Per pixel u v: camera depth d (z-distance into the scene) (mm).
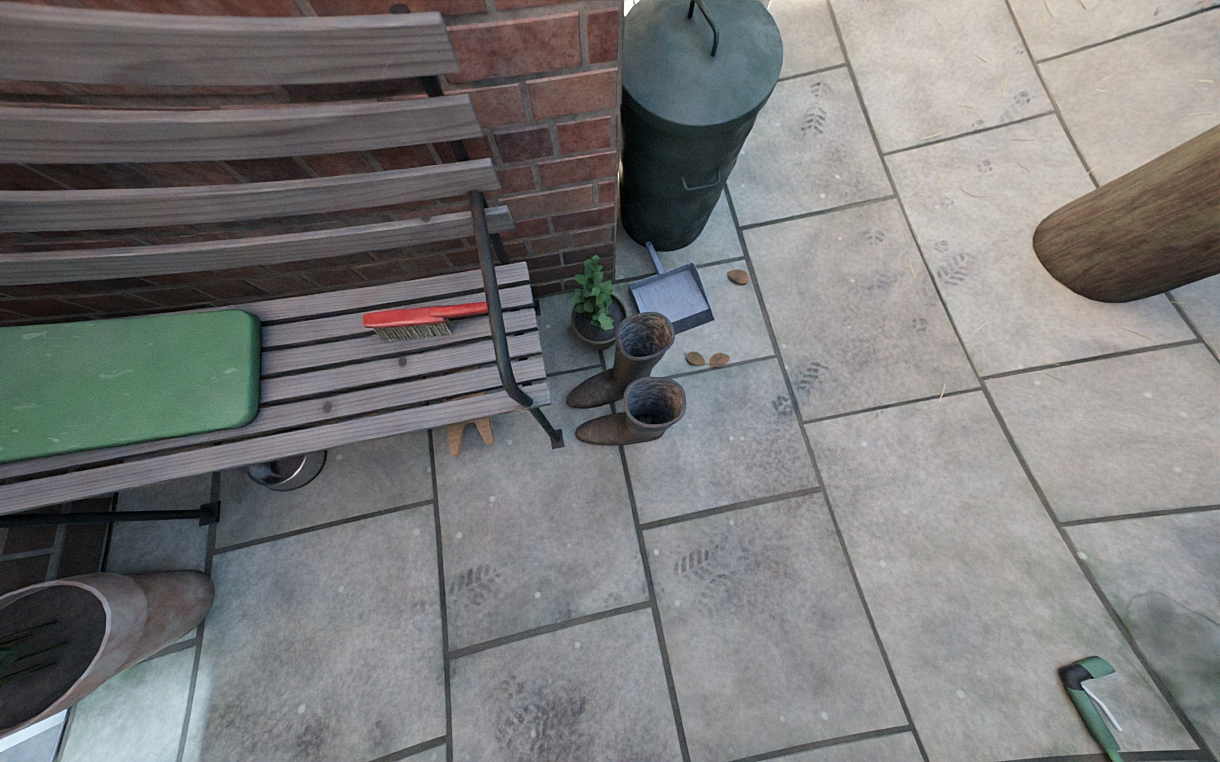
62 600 922
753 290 1351
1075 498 1203
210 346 793
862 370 1287
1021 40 1592
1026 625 1123
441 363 821
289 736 1042
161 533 1148
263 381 807
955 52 1582
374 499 1171
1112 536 1181
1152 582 1157
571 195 906
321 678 1068
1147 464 1229
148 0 520
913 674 1089
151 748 1042
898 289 1356
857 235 1404
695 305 1327
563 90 674
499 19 571
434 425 790
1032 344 1312
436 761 1028
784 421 1242
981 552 1162
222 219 668
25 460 770
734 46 874
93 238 827
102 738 1049
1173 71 1542
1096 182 1454
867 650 1097
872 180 1456
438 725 1045
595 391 1183
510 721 1047
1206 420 1262
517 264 879
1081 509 1196
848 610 1118
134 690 1068
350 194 655
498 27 576
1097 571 1158
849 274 1369
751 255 1383
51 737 1050
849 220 1418
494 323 647
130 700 1064
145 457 1194
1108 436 1246
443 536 1147
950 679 1089
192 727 1049
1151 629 1131
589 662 1078
